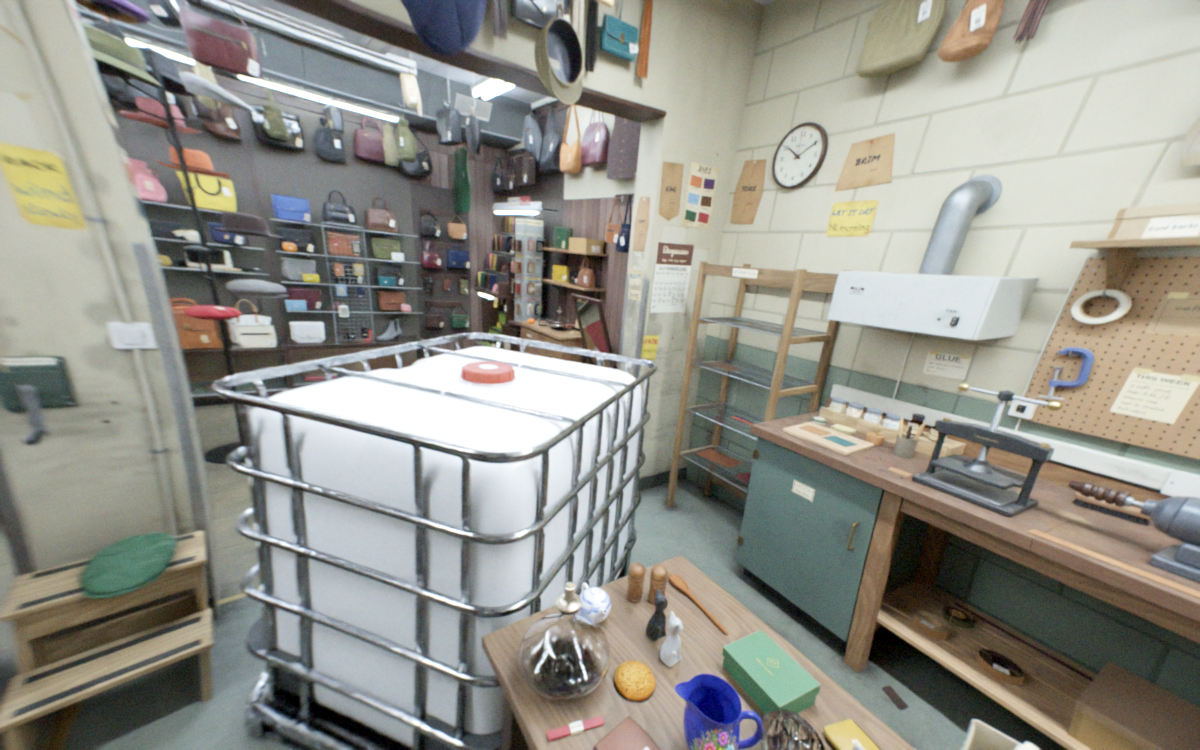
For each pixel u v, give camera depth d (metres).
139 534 1.996
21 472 1.799
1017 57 2.059
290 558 1.537
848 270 2.519
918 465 2.081
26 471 1.803
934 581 2.375
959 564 2.347
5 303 1.673
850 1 2.504
